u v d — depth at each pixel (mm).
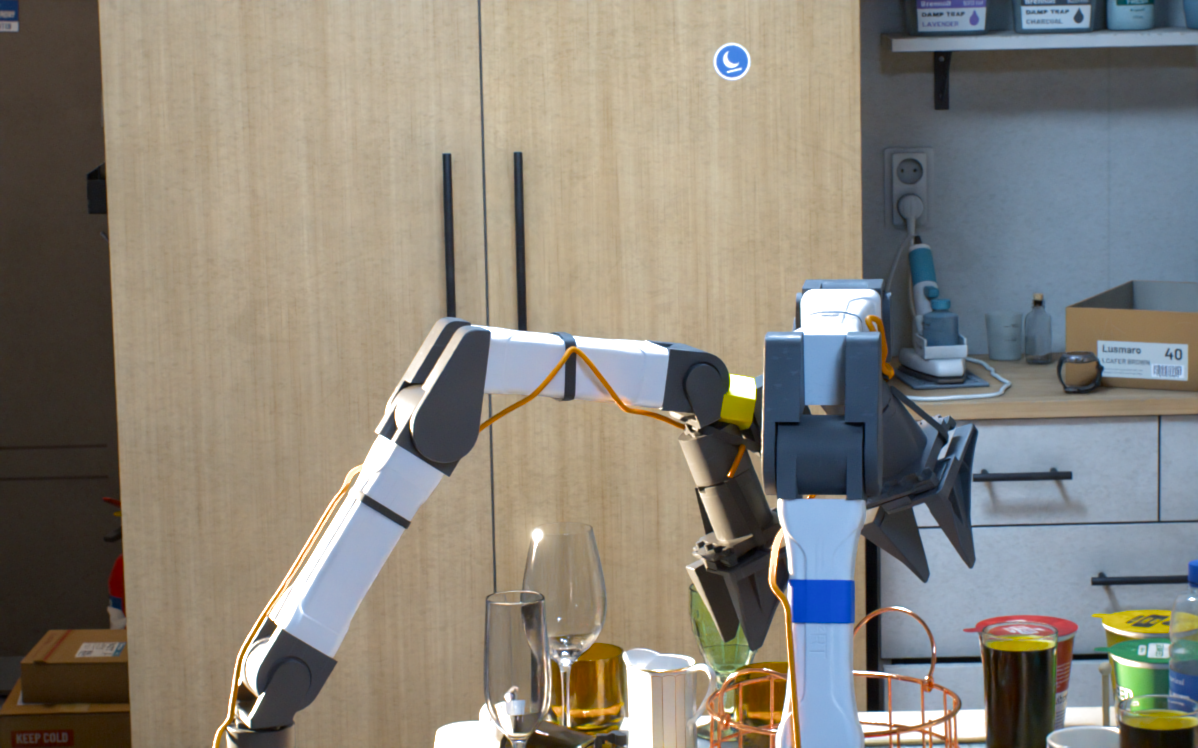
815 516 2575
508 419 4457
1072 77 4980
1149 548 4639
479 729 3327
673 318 4436
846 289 2786
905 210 4974
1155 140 4995
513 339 3035
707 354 3093
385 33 4377
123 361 4443
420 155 4402
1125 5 4864
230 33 4377
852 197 4412
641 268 4426
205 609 4495
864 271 5024
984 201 5008
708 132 4399
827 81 4389
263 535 4480
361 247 4421
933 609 4652
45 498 6409
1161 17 4967
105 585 6435
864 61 4976
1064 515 4632
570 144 4401
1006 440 4615
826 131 4399
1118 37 4802
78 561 6428
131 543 4481
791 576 2579
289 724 2999
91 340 6362
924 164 4982
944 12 4834
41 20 6269
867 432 2573
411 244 4420
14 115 6296
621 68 4385
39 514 6414
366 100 4391
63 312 6354
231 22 4375
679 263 4425
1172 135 4994
